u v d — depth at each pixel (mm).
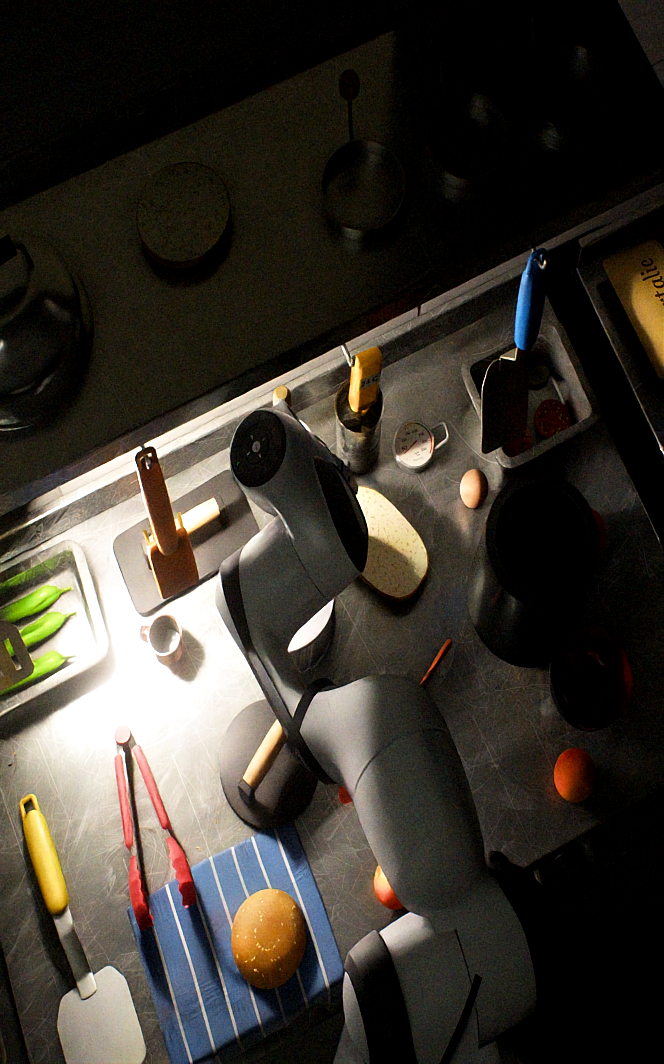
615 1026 2407
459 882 1074
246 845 1642
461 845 1069
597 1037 2401
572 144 1289
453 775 1104
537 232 1261
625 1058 2389
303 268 1242
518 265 1894
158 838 1648
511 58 1327
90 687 1717
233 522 1786
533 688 1712
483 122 1300
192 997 1580
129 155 1289
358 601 1756
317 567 1283
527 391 1662
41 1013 1576
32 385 1158
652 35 1612
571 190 1271
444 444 1837
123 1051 1532
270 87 1317
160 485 1360
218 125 1301
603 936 2463
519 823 1651
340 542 1279
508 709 1703
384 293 1232
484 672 1720
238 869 1633
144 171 1282
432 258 1245
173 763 1681
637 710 1701
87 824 1655
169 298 1232
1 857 1641
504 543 1615
